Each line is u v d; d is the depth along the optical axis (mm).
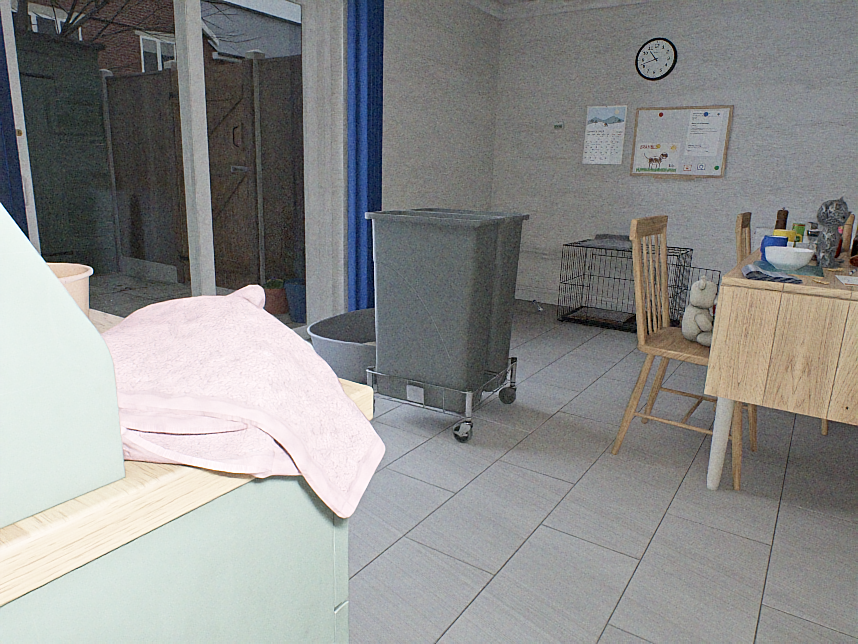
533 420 2625
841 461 2321
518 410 2732
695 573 1634
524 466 2209
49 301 269
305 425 359
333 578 475
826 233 2153
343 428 384
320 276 3742
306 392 375
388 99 3799
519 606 1490
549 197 4854
